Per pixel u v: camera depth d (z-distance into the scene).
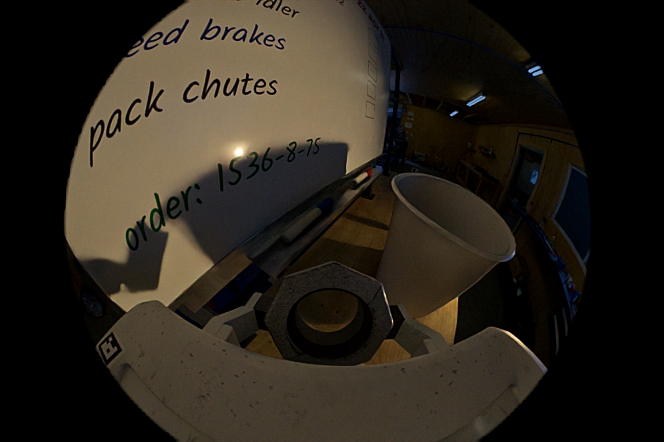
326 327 0.282
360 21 0.129
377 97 0.385
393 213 0.263
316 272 0.066
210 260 0.139
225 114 0.097
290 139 0.185
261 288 0.778
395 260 0.254
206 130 0.089
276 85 0.123
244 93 0.100
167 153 0.066
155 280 0.075
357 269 0.411
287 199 0.229
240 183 0.148
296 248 0.218
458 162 4.760
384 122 0.544
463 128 3.824
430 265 0.180
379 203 0.710
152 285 0.071
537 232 0.520
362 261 0.434
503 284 1.028
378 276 0.351
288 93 0.143
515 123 0.941
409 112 4.867
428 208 0.350
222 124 0.100
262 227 0.202
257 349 0.224
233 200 0.147
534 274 0.587
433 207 0.343
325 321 0.293
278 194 0.208
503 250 0.138
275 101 0.135
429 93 2.402
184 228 0.103
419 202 0.346
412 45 0.746
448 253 0.151
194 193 0.104
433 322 0.266
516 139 1.087
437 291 0.191
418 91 2.567
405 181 0.294
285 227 0.255
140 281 0.058
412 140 5.537
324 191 0.316
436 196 0.326
